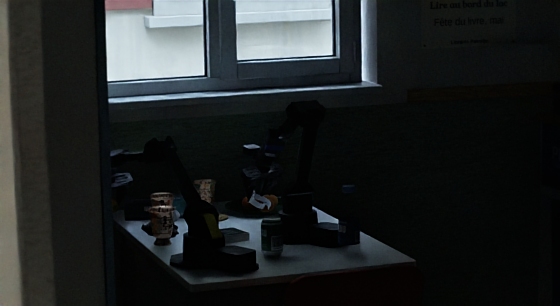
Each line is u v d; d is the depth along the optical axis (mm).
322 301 4001
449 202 5730
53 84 2264
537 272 5914
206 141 5363
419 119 5631
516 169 5806
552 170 5703
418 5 5555
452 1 5597
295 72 5481
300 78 5515
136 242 4822
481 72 5688
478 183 5760
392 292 4058
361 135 5562
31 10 1092
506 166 5789
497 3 5662
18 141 949
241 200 5306
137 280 5360
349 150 5555
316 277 3961
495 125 5744
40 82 1103
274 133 4824
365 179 5596
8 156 936
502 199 5807
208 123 5355
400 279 4048
